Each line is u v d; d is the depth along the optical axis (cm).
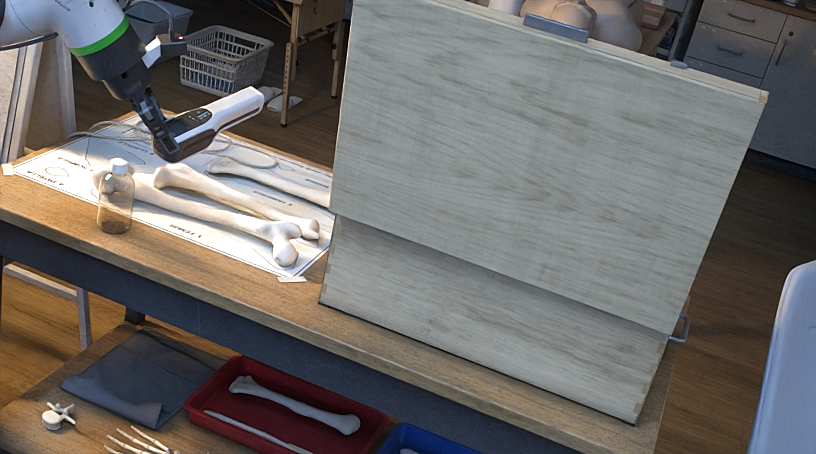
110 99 448.7
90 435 217.4
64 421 219.7
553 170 142.2
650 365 156.5
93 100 443.5
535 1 332.3
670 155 134.1
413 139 148.6
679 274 143.0
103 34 150.2
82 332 260.8
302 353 173.4
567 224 145.9
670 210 138.3
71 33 149.2
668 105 130.6
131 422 224.1
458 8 136.0
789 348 171.2
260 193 209.0
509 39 134.4
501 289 160.8
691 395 328.4
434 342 169.0
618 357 157.9
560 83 134.9
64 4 145.8
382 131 150.0
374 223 159.6
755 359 360.0
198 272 175.4
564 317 158.7
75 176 197.9
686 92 128.8
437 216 154.2
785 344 169.6
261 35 586.0
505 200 147.9
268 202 206.0
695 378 338.8
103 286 183.9
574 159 140.0
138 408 222.8
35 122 228.7
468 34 136.4
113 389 231.4
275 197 208.9
